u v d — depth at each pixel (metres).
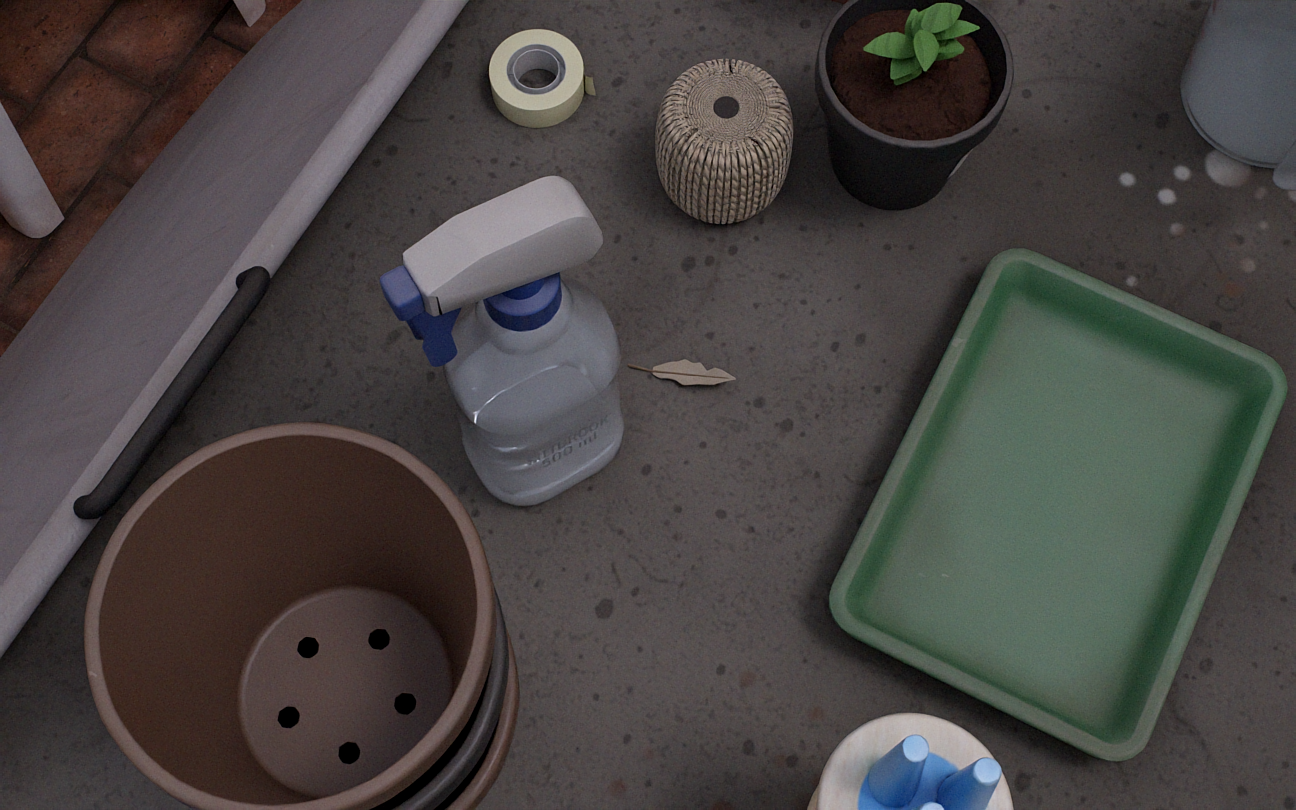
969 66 0.893
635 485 0.893
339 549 0.714
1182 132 0.973
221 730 0.695
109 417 0.874
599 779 0.835
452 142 0.973
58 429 1.010
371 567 0.725
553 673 0.855
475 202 0.958
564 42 0.976
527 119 0.969
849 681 0.853
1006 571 0.871
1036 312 0.924
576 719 0.846
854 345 0.923
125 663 0.623
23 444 1.105
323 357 0.922
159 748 0.609
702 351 0.922
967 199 0.957
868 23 0.903
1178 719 0.845
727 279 0.939
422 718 0.722
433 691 0.726
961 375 0.896
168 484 0.628
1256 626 0.862
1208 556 0.845
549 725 0.845
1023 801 0.830
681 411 0.909
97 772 0.837
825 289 0.936
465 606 0.651
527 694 0.851
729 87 0.900
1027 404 0.906
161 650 0.656
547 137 0.974
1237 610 0.866
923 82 0.886
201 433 0.906
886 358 0.920
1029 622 0.861
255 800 0.609
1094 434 0.899
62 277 1.806
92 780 0.836
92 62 1.946
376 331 0.928
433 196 0.960
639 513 0.887
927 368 0.918
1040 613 0.862
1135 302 0.899
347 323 0.930
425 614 0.736
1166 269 0.940
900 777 0.634
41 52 1.949
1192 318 0.928
